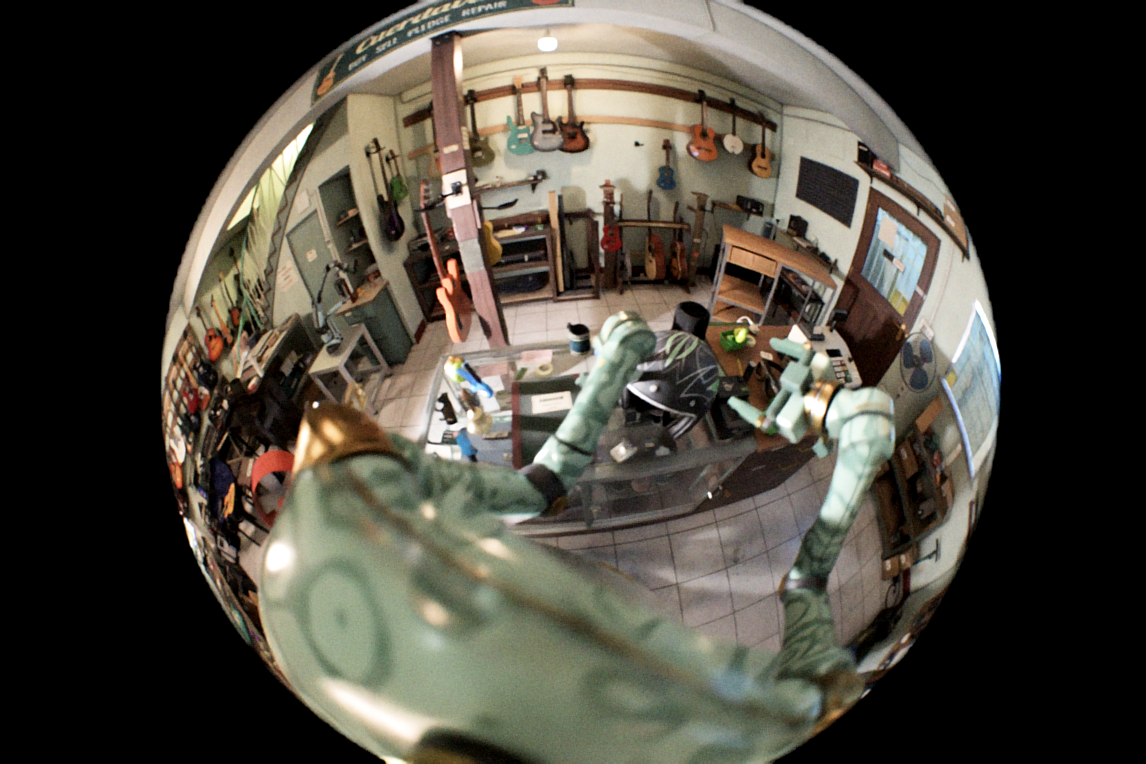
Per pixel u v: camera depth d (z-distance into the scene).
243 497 1.086
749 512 1.362
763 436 0.724
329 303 1.879
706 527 1.349
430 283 2.387
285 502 0.067
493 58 0.885
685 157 1.997
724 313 2.201
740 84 1.030
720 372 0.889
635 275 2.970
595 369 0.444
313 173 0.813
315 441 0.130
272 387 1.179
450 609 0.055
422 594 0.056
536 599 0.096
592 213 2.546
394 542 0.078
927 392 0.720
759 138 1.601
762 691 0.051
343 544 0.058
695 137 1.665
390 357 2.228
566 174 2.171
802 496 1.348
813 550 0.223
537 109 1.543
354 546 0.059
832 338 0.768
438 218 2.305
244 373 1.170
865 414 0.157
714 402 0.750
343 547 0.057
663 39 0.557
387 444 0.200
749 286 2.134
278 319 1.717
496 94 1.309
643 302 2.748
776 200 2.210
